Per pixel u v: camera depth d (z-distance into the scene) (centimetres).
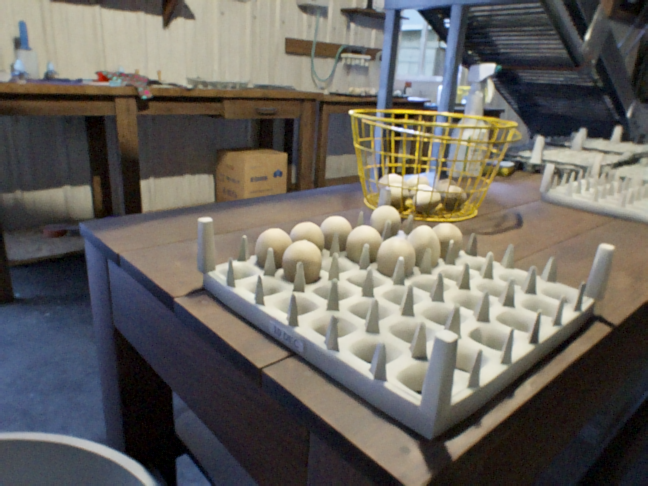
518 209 96.0
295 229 57.3
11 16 216.8
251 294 47.3
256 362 40.1
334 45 339.8
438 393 30.6
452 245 57.5
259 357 40.9
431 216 85.7
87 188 260.2
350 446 32.2
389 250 53.1
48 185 246.9
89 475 54.4
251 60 302.1
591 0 141.0
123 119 214.6
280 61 316.6
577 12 140.2
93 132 247.5
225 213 81.5
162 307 54.5
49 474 55.7
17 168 234.1
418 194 85.6
